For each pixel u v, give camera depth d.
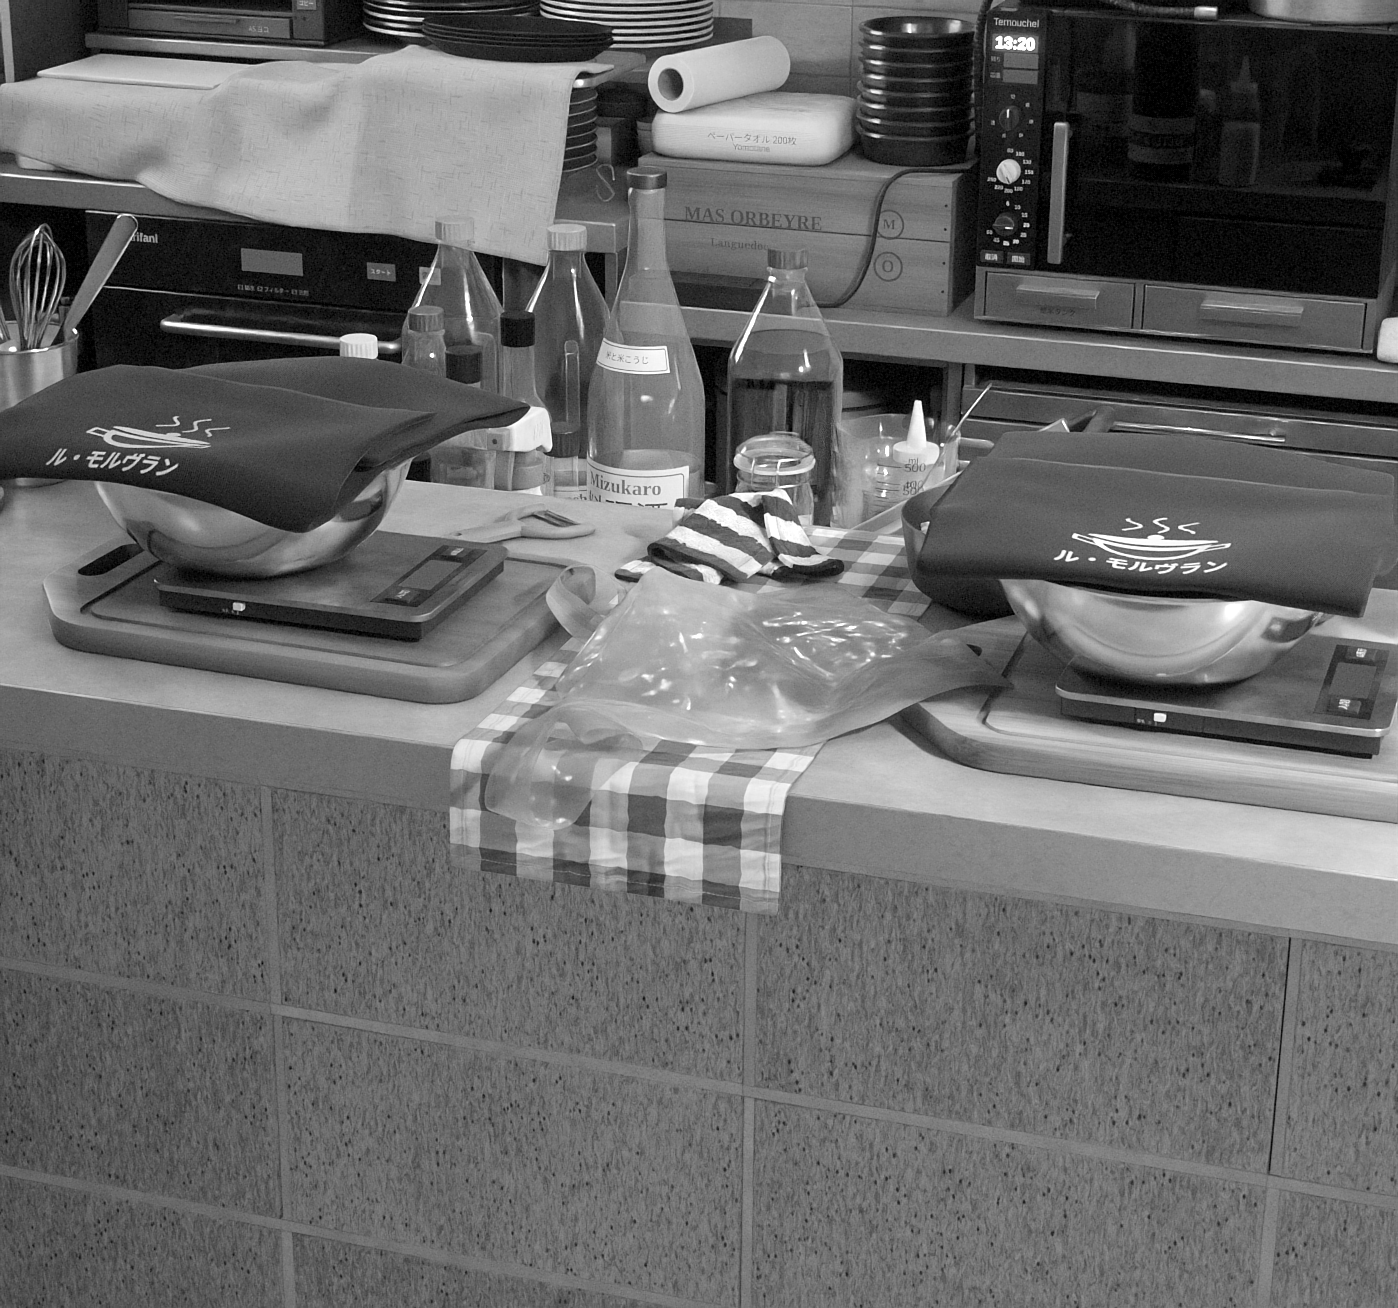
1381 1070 2.020
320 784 1.826
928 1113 2.148
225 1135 2.367
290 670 1.879
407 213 3.739
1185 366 3.486
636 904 2.168
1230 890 1.652
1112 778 1.733
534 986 2.222
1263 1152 2.071
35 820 2.322
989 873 1.697
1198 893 1.659
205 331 3.845
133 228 2.188
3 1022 2.402
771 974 2.151
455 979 2.244
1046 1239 2.152
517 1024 2.239
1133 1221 2.123
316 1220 2.367
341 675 1.867
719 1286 2.261
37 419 1.947
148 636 1.911
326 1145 2.338
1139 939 2.046
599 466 2.529
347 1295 2.383
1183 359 3.484
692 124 3.662
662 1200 2.251
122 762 2.276
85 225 4.268
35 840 2.328
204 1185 2.392
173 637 1.906
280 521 1.814
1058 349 3.529
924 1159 2.163
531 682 1.888
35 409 1.964
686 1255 2.261
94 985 2.359
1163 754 1.740
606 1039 2.217
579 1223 2.284
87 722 1.867
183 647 1.903
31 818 2.322
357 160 3.723
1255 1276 2.107
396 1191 2.331
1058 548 1.705
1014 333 3.556
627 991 2.197
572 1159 2.265
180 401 1.993
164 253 3.875
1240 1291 2.115
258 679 1.891
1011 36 3.438
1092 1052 2.088
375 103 3.710
